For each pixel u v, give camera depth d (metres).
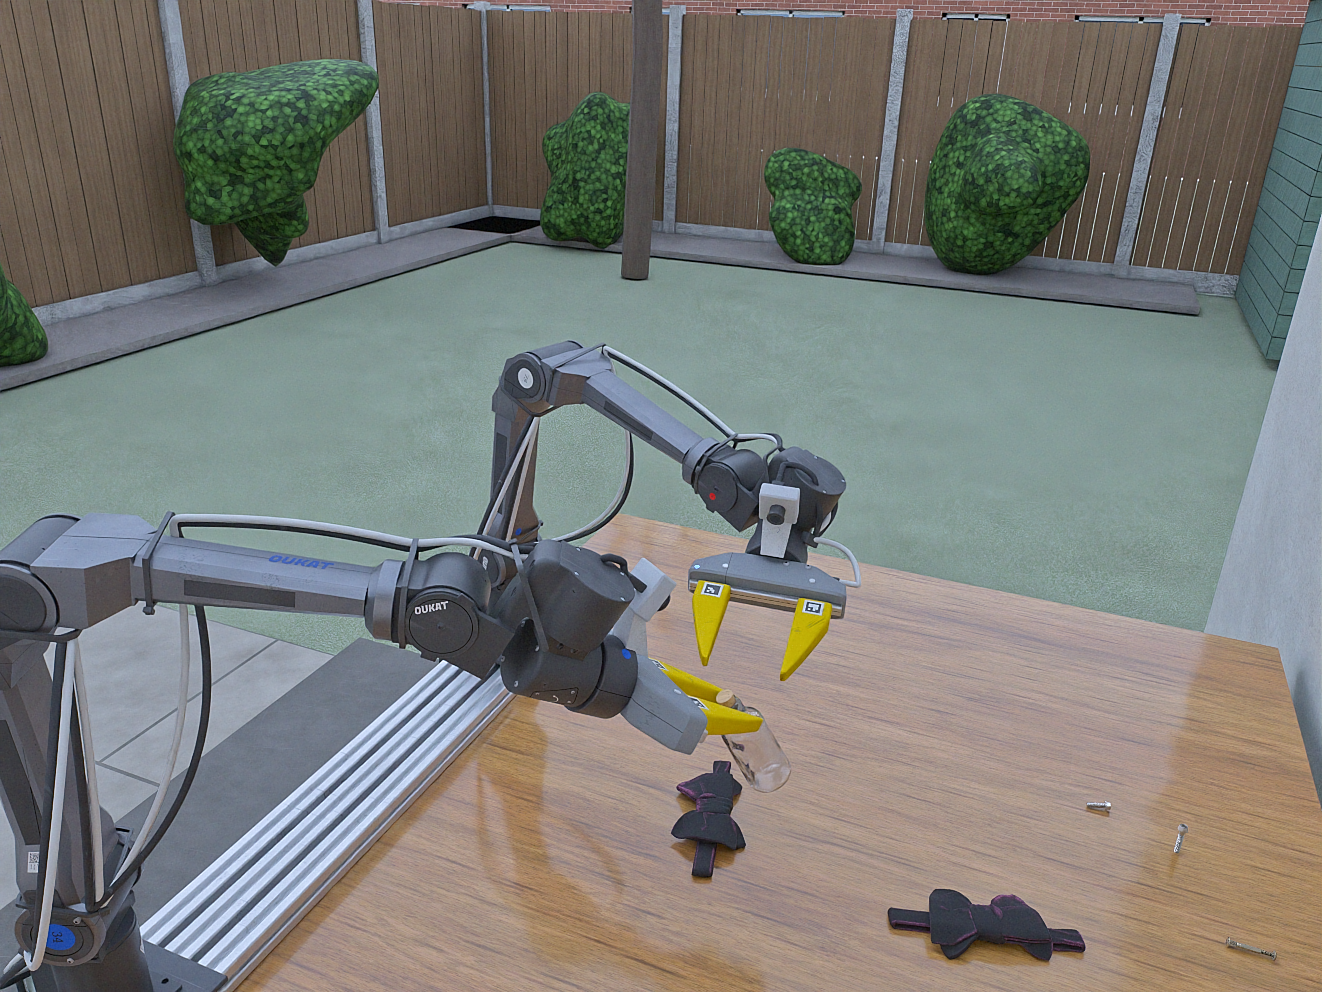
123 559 0.665
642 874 1.058
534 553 0.703
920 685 1.391
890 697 1.363
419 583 0.695
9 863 2.082
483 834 1.104
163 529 0.690
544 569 0.686
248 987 0.918
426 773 1.160
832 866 1.076
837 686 1.382
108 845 0.808
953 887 1.054
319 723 2.531
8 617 0.658
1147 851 1.111
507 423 1.243
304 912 0.991
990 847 1.109
